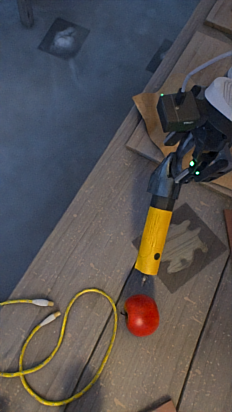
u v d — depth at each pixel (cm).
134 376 57.0
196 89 46.3
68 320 59.7
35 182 163.1
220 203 71.3
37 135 174.5
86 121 180.3
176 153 52.3
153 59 201.5
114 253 65.2
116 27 210.1
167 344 59.3
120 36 207.3
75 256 64.5
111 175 72.5
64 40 202.7
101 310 60.7
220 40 91.0
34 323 59.2
